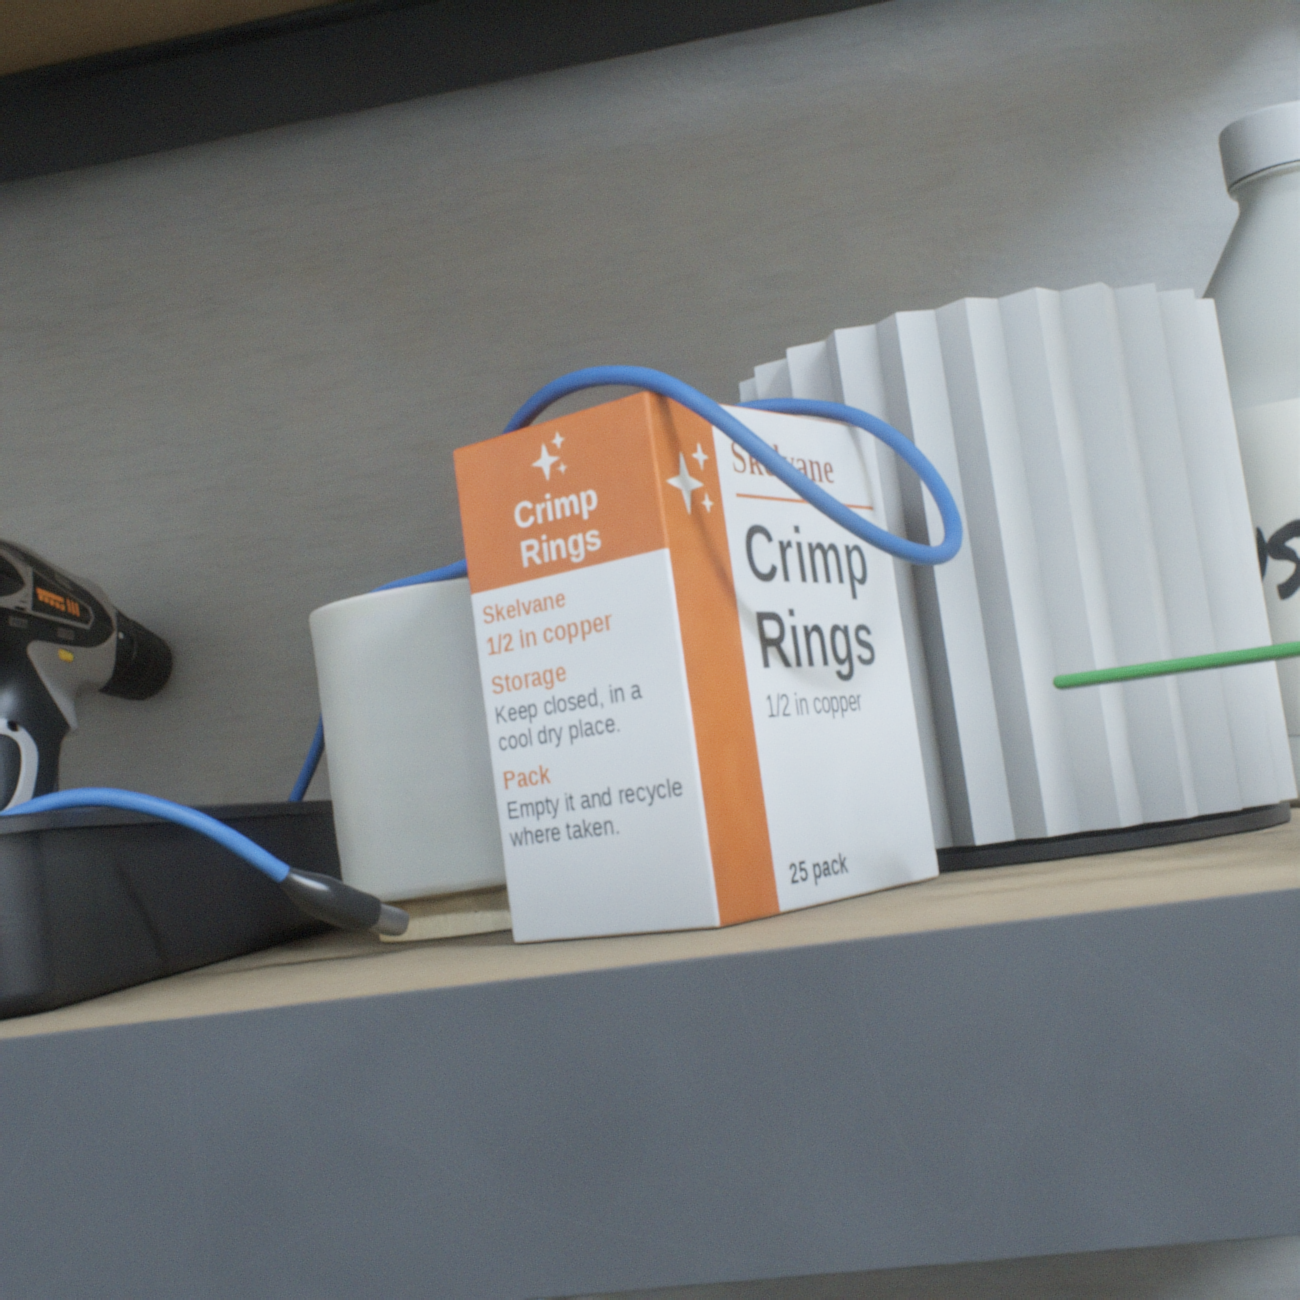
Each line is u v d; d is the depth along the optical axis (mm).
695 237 831
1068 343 505
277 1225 343
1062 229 800
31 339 890
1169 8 799
